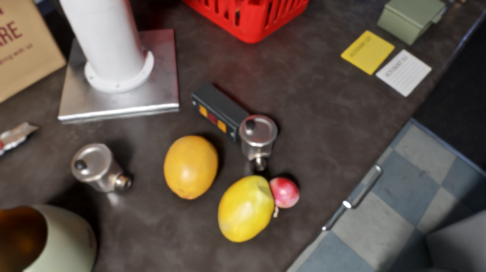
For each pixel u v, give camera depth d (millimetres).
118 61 477
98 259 383
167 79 542
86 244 360
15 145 444
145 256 392
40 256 293
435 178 1498
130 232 406
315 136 520
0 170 430
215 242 411
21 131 454
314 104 558
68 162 449
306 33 663
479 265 996
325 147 510
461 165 1557
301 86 578
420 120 1687
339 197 466
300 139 514
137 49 498
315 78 593
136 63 510
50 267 304
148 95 519
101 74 498
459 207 1424
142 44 584
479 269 995
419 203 1416
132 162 461
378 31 697
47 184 427
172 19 646
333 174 485
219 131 506
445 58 674
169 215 424
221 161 477
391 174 1485
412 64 644
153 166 461
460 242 1096
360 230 1319
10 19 421
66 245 324
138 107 504
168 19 645
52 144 462
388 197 1417
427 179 1491
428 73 638
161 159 469
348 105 565
